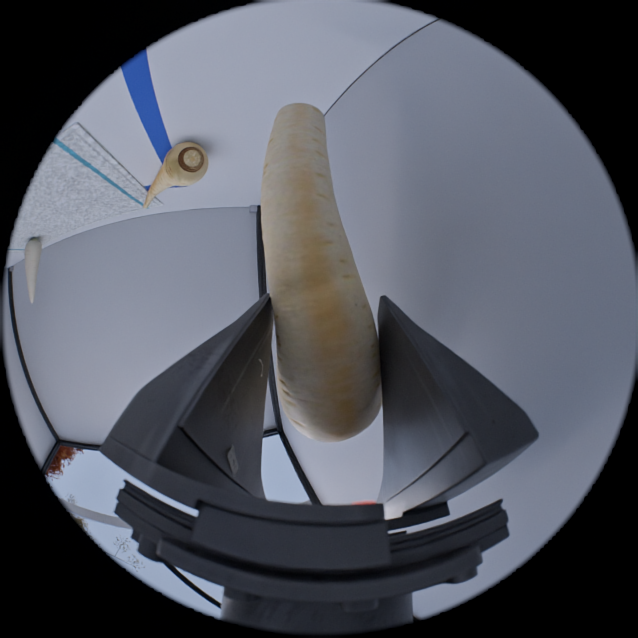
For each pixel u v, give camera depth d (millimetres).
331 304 69
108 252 319
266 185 67
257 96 114
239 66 67
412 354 56
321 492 337
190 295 458
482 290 70
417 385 52
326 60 73
